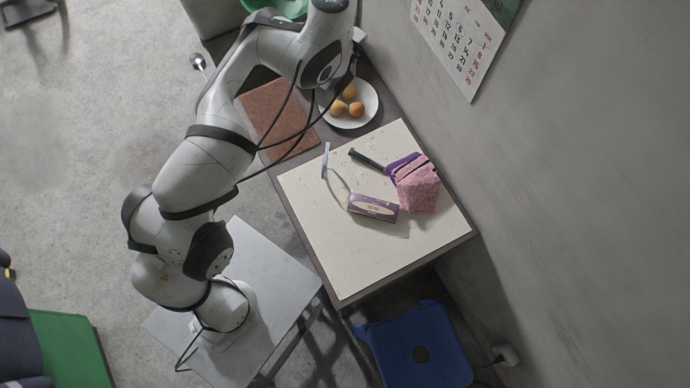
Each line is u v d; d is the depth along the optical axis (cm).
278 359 184.9
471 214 140.9
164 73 245.0
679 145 62.2
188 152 70.2
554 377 139.5
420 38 118.3
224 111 73.7
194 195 69.9
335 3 77.7
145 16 257.4
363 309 205.0
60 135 232.0
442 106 124.8
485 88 100.7
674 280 74.6
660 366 88.4
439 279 209.9
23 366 126.0
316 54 77.7
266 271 142.5
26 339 132.6
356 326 191.7
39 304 203.9
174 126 234.5
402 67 137.9
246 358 133.9
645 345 89.8
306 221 140.8
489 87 99.0
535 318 132.4
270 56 79.9
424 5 107.8
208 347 133.9
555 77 78.6
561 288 110.3
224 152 71.1
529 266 120.7
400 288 208.3
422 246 138.6
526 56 83.0
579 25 68.6
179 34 253.6
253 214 219.2
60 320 175.0
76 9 257.3
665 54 58.0
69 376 163.6
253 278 141.7
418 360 198.1
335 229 140.1
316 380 194.9
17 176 224.1
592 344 108.9
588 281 98.1
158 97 240.0
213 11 168.5
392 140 150.4
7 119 234.5
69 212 218.4
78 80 242.9
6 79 242.6
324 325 202.5
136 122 235.0
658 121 63.5
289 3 156.6
